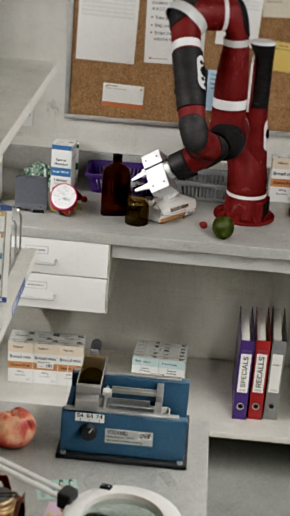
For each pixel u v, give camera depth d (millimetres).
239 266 3514
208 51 3801
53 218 3554
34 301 3575
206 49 3799
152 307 4213
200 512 2108
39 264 3480
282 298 4160
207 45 3793
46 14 3801
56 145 3730
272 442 4086
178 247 3462
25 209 3614
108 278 3545
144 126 3933
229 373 4152
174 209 3596
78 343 3938
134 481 2190
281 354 3749
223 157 3231
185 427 2213
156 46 3805
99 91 3883
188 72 3133
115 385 2373
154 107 3892
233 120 3336
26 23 3818
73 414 2219
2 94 1831
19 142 3990
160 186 3265
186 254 3510
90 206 3686
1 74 1965
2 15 3813
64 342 3938
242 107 3335
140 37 3798
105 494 1633
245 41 3248
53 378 3965
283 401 3980
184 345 4033
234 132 3354
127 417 2213
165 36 3789
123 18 3775
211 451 3998
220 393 4003
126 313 4231
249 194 3605
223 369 4179
